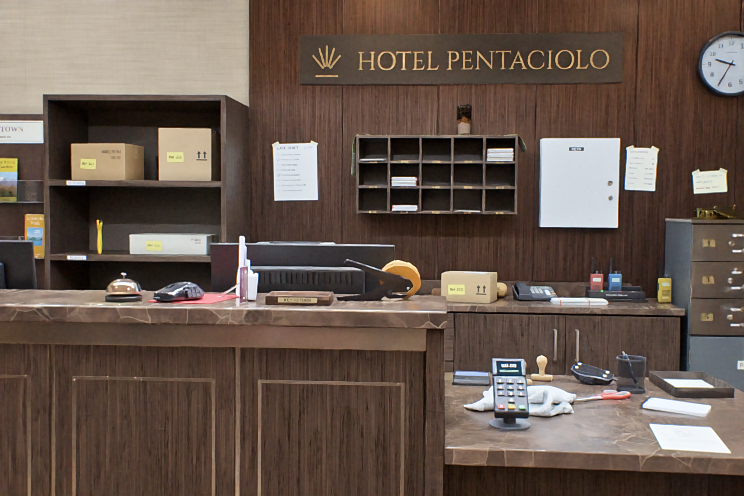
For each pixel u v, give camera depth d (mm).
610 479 2257
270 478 2005
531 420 2141
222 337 1991
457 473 2288
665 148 4136
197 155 3941
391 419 1976
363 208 4252
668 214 4150
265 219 4301
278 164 4282
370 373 1975
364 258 2269
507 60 4165
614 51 4125
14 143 4358
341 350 1978
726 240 3713
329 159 4262
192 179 3947
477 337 3795
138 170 4101
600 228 4177
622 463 1865
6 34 4377
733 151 4113
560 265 4200
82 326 2016
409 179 3959
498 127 4192
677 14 4103
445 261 4242
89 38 4346
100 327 2012
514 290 4067
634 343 3744
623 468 1866
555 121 4170
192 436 2013
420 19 4196
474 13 4175
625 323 3743
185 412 2012
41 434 2042
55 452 2040
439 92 4205
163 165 3943
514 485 2277
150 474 2025
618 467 1866
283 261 2288
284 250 2282
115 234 4370
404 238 4252
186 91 4321
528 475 2273
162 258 3908
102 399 2025
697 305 3735
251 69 4271
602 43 4128
